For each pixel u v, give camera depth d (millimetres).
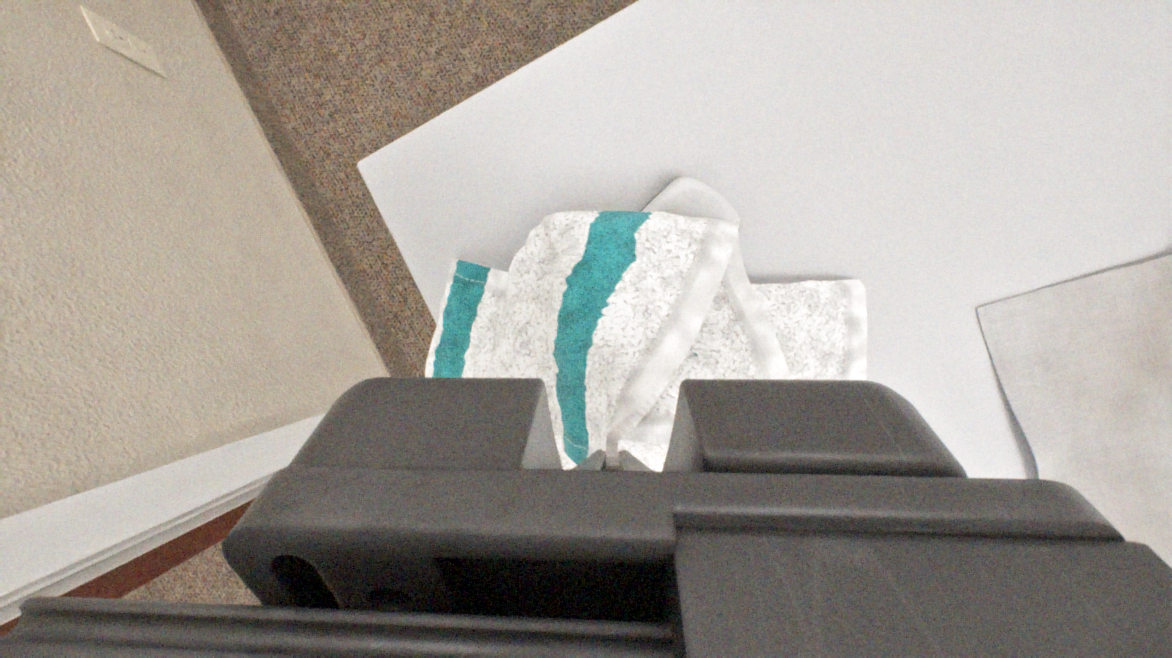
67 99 642
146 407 532
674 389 176
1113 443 208
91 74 704
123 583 532
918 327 217
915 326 217
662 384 142
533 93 233
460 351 222
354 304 1054
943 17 216
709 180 225
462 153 236
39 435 431
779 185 222
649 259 163
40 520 393
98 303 541
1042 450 206
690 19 226
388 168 240
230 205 848
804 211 221
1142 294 207
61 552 395
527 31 1127
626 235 167
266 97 1168
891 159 218
